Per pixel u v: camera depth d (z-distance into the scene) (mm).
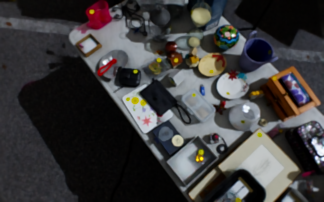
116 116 1854
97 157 1744
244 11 2231
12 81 1933
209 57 1190
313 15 2235
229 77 1155
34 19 2142
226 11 2226
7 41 2058
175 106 1114
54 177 1690
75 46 1212
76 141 1780
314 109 1126
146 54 1205
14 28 2105
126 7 1291
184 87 1148
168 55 1206
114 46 1217
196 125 1085
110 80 1151
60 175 1695
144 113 1092
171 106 1092
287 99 1021
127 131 1815
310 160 964
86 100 1893
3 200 1631
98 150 1762
